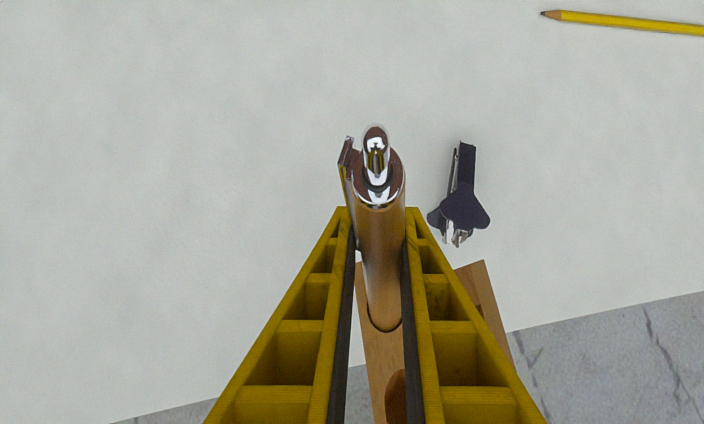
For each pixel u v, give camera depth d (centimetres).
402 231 10.2
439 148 38.1
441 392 6.7
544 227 37.7
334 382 6.9
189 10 38.5
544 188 38.1
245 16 38.7
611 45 39.8
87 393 34.7
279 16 38.8
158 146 37.1
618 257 37.7
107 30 38.0
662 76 39.7
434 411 6.3
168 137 37.2
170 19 38.4
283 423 6.5
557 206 37.9
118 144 37.0
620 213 38.1
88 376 34.9
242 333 35.7
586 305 37.1
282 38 38.6
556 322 36.9
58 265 35.7
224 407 6.3
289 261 36.5
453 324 8.0
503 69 39.1
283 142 37.6
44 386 34.7
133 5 38.4
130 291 35.7
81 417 34.5
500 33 39.5
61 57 37.6
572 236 37.7
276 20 38.8
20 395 34.6
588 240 37.7
